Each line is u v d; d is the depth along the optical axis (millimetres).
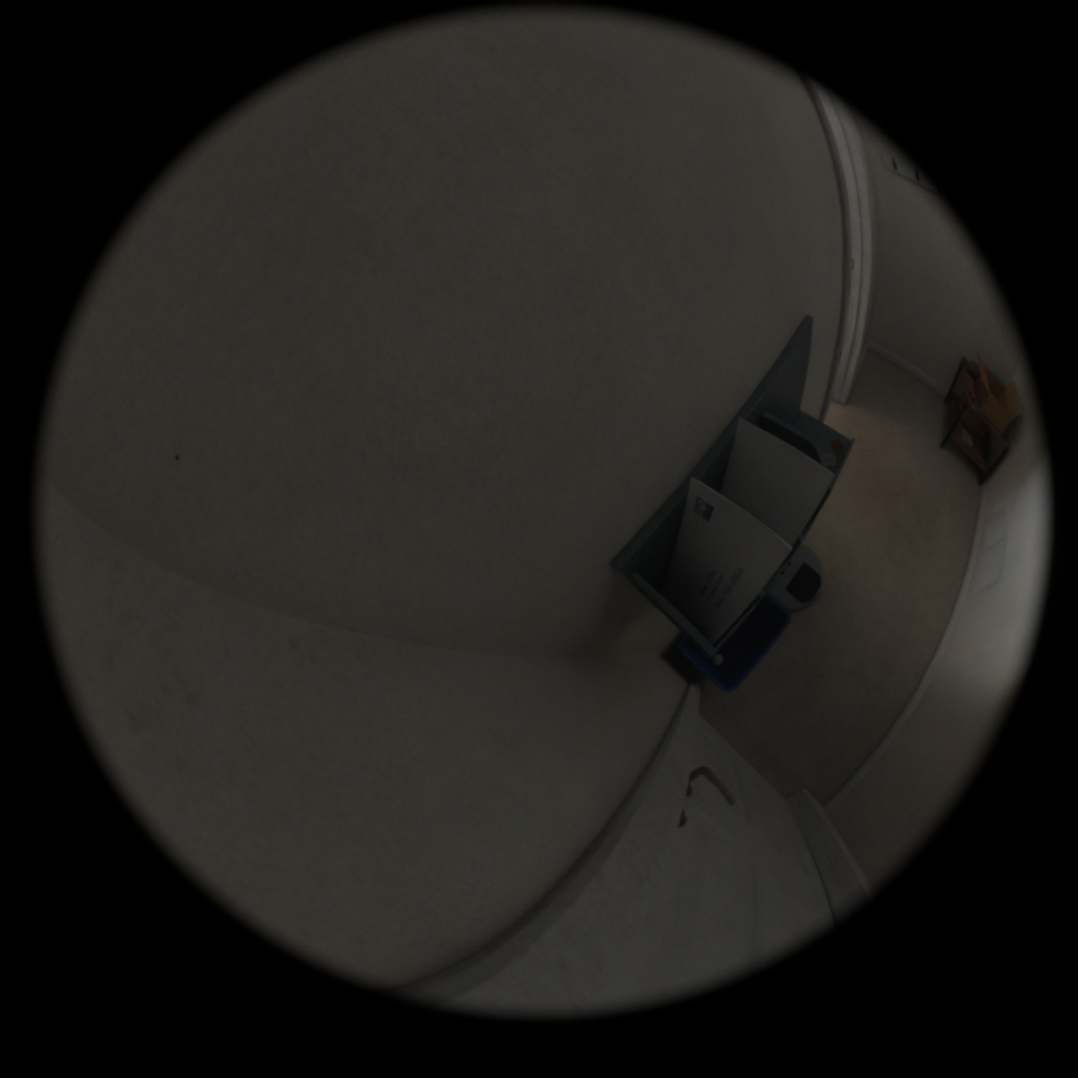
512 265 94
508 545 187
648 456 221
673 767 251
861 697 739
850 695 781
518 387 130
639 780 215
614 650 536
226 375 59
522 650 293
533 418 144
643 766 248
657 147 75
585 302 121
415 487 129
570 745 211
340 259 62
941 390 759
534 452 157
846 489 1154
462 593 189
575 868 90
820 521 1193
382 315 82
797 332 268
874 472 1072
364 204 54
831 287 291
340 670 123
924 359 790
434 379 107
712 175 95
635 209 98
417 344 95
